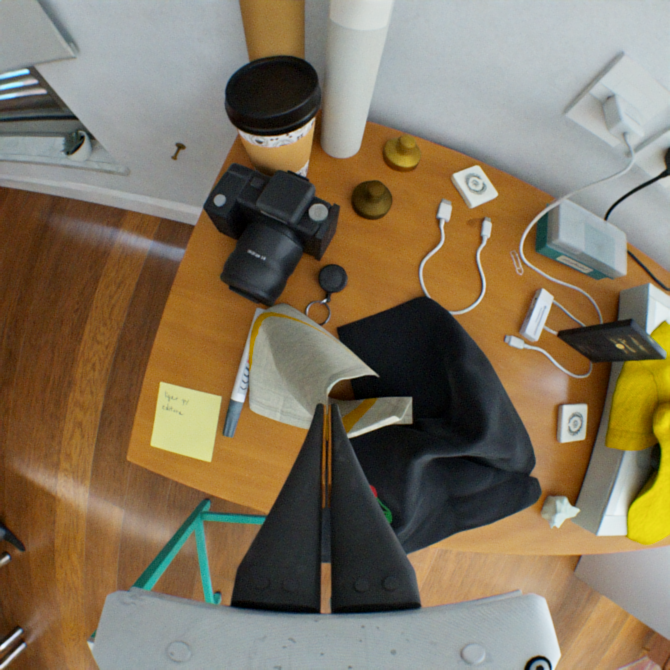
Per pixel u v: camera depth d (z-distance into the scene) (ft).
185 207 3.321
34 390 3.465
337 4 0.614
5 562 2.940
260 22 0.706
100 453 3.473
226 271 1.078
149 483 3.489
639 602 2.242
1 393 3.406
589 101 0.851
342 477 0.402
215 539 3.480
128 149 2.274
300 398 0.764
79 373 3.542
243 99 0.830
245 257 1.054
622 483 1.064
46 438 3.421
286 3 0.651
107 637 0.164
